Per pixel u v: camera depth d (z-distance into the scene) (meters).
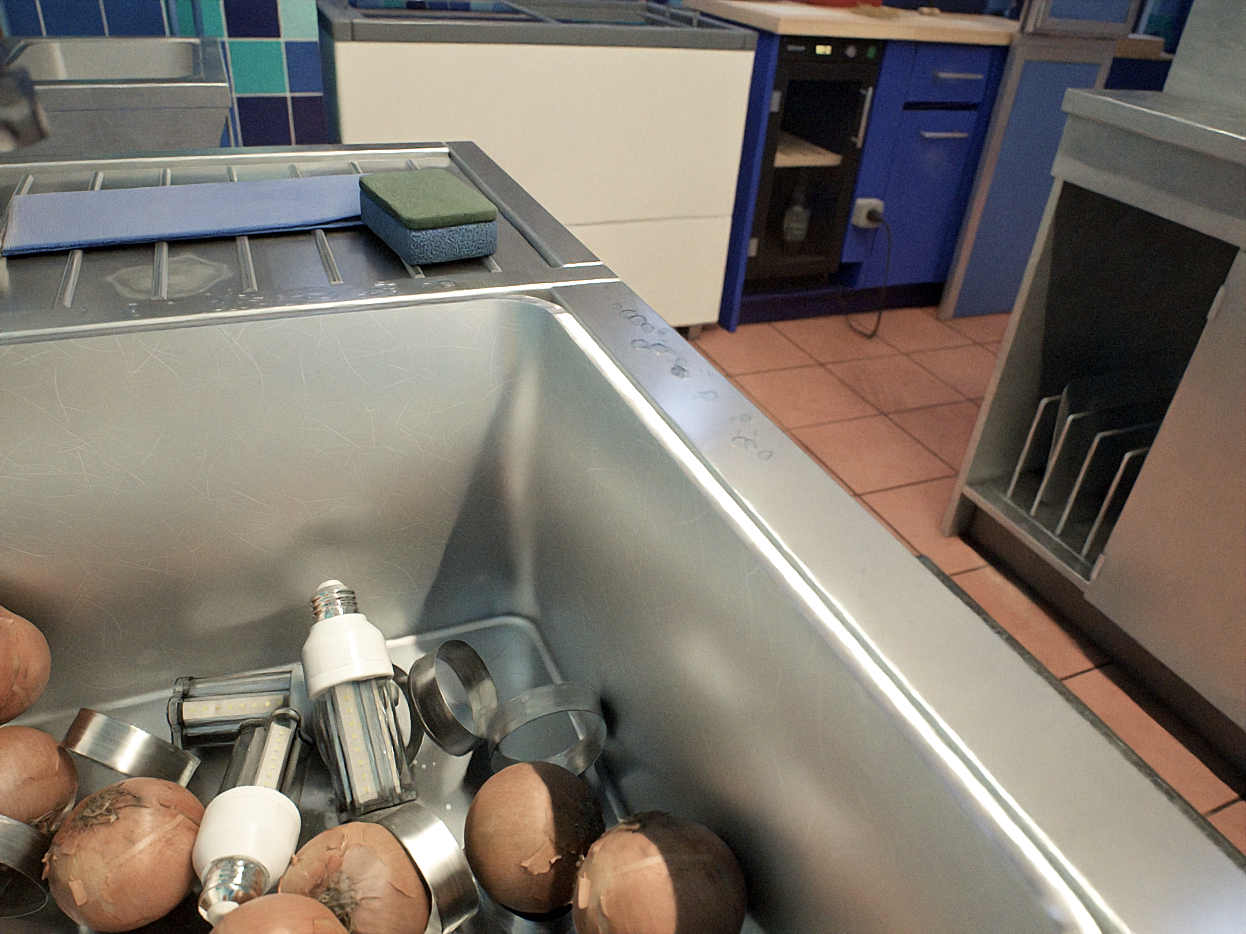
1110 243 1.590
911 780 0.263
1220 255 1.741
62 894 0.403
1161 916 0.218
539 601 0.630
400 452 0.549
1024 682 0.285
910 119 2.529
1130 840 0.237
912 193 2.674
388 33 1.860
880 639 0.297
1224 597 1.293
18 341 0.432
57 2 1.599
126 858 0.404
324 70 2.044
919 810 0.261
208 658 0.573
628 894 0.348
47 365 0.439
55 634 0.519
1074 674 1.550
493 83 2.001
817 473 0.383
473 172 0.746
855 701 0.284
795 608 0.311
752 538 0.343
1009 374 1.670
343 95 1.890
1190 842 0.237
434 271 0.568
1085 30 2.467
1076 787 0.251
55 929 0.436
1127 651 1.553
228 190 0.661
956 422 2.316
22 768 0.441
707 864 0.358
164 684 0.570
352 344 0.499
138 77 1.342
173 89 1.066
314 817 0.505
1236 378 1.227
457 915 0.427
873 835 0.286
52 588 0.503
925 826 0.260
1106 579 1.484
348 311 0.491
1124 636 1.554
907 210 2.701
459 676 0.588
